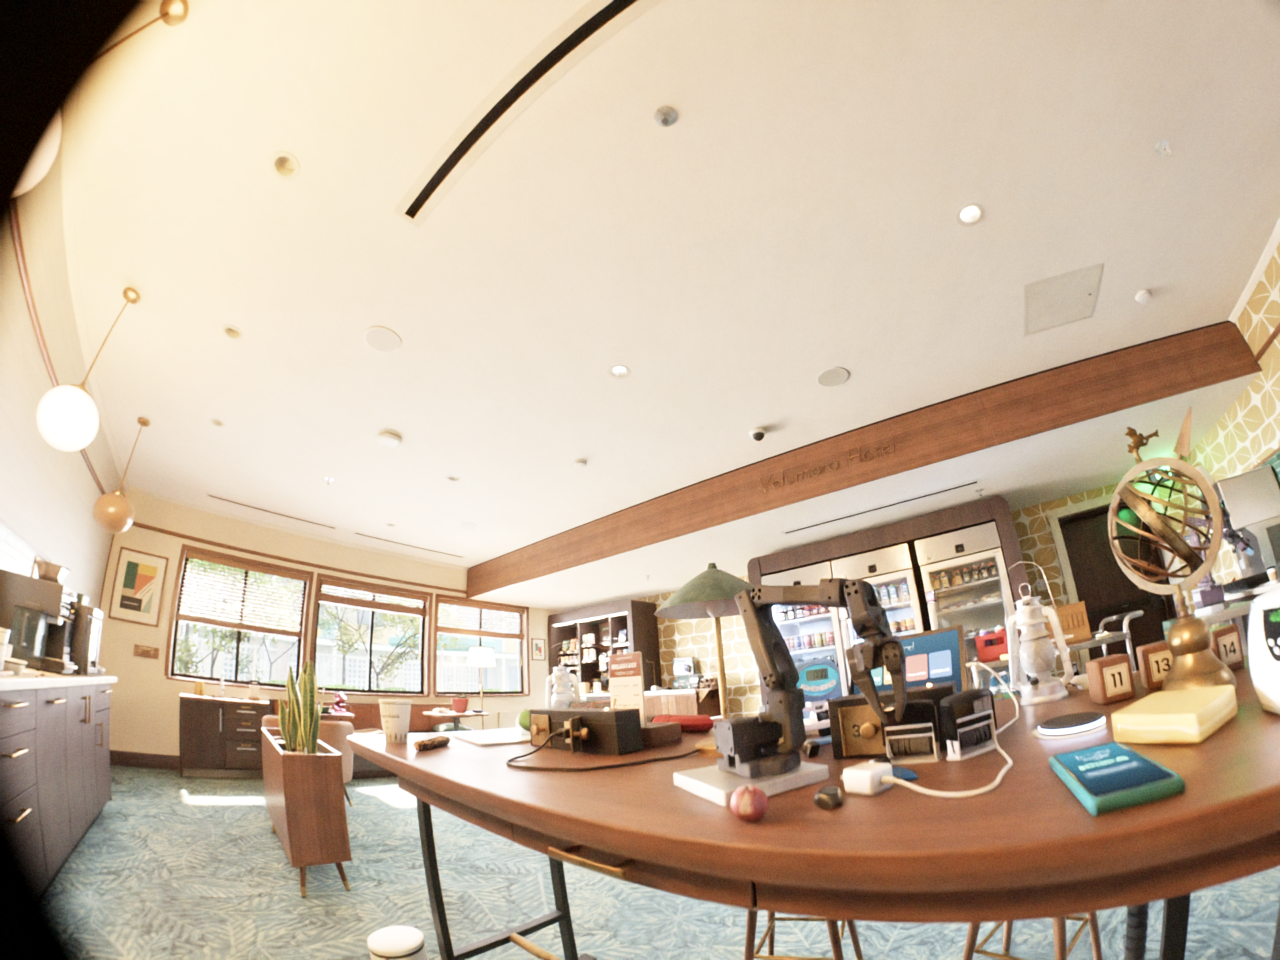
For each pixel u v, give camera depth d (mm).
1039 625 773
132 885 559
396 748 812
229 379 1699
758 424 3225
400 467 3102
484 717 5559
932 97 1083
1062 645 733
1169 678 436
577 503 4240
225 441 2187
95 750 863
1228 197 1122
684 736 1089
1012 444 2826
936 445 3018
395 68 756
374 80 762
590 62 933
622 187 1409
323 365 1890
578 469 3582
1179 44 601
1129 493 491
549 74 940
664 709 5473
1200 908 672
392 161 1055
